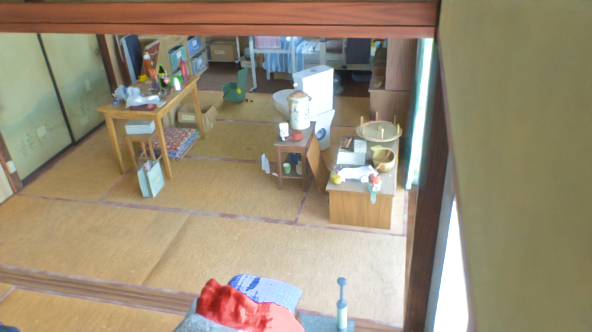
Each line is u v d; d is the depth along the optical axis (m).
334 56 6.078
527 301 0.368
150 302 3.035
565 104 0.316
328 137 4.659
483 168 0.603
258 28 1.906
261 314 2.139
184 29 1.983
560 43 0.336
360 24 1.822
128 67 5.528
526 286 0.374
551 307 0.313
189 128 5.186
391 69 4.016
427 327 2.523
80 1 2.052
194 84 4.674
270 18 1.863
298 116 4.000
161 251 3.468
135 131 4.222
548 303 0.320
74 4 2.033
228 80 6.547
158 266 3.327
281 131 3.871
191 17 1.938
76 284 3.216
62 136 4.882
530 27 0.422
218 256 3.387
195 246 3.496
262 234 3.579
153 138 4.707
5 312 3.024
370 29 1.804
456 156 0.898
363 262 3.256
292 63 5.838
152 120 4.043
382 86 4.196
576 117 0.294
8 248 3.588
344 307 2.276
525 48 0.435
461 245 0.738
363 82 6.215
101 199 4.108
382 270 3.179
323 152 4.632
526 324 0.366
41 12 2.091
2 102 4.118
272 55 6.249
